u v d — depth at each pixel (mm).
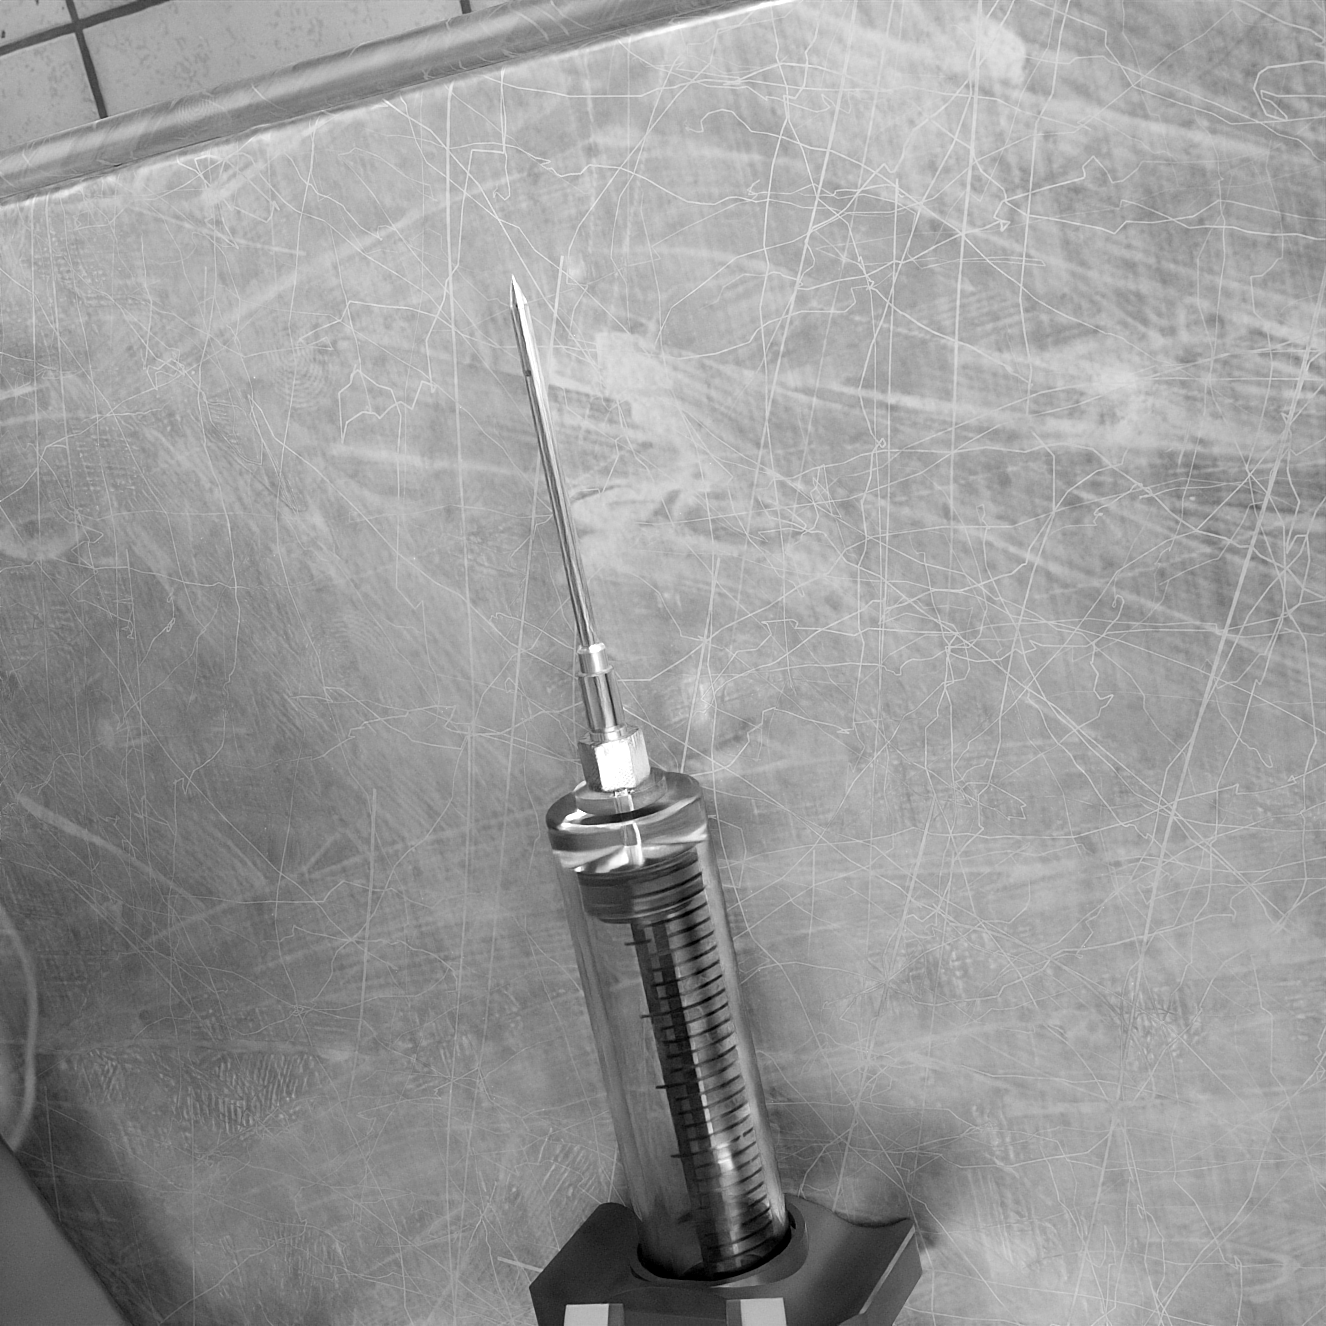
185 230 397
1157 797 356
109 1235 507
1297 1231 374
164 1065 478
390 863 429
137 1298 512
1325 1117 364
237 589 421
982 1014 385
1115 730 355
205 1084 474
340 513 404
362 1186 465
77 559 436
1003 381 342
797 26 335
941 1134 398
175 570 426
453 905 427
